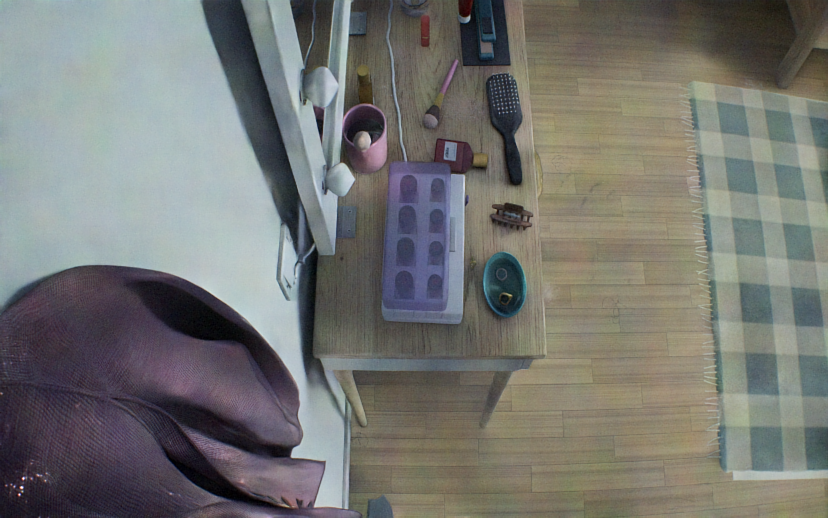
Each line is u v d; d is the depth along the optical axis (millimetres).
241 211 801
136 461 366
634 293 2035
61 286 336
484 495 1833
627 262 2072
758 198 2142
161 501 387
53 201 368
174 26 560
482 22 1385
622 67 2335
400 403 1928
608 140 2227
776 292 2023
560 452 1871
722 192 2151
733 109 2269
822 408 1885
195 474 583
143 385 424
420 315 1179
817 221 2111
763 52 2371
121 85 459
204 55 647
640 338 1985
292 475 803
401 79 1410
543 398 1927
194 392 474
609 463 1857
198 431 559
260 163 894
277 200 1003
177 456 465
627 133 2237
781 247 2078
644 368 1952
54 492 280
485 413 1735
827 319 1987
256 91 863
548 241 2099
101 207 433
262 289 911
